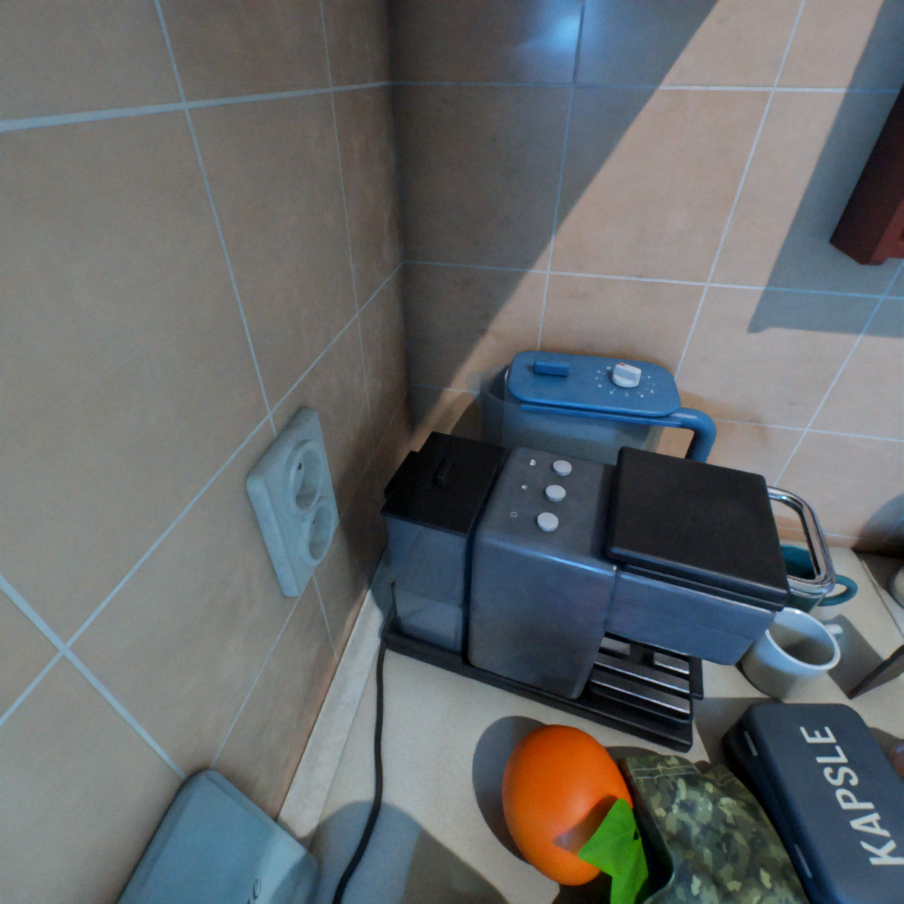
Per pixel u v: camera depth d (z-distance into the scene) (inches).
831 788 14.34
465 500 15.60
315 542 14.65
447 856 15.21
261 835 12.13
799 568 21.98
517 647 16.84
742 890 13.12
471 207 18.64
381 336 18.91
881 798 14.16
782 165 15.97
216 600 10.43
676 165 16.54
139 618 8.29
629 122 16.08
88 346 6.69
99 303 6.77
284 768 15.16
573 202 17.84
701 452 19.64
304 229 12.03
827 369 19.69
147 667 8.64
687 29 14.45
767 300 18.56
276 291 11.16
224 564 10.55
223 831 10.89
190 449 9.00
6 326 5.63
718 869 13.64
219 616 10.62
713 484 14.65
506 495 15.34
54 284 6.12
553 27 15.02
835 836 13.45
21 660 6.34
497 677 18.71
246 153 9.46
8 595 6.06
